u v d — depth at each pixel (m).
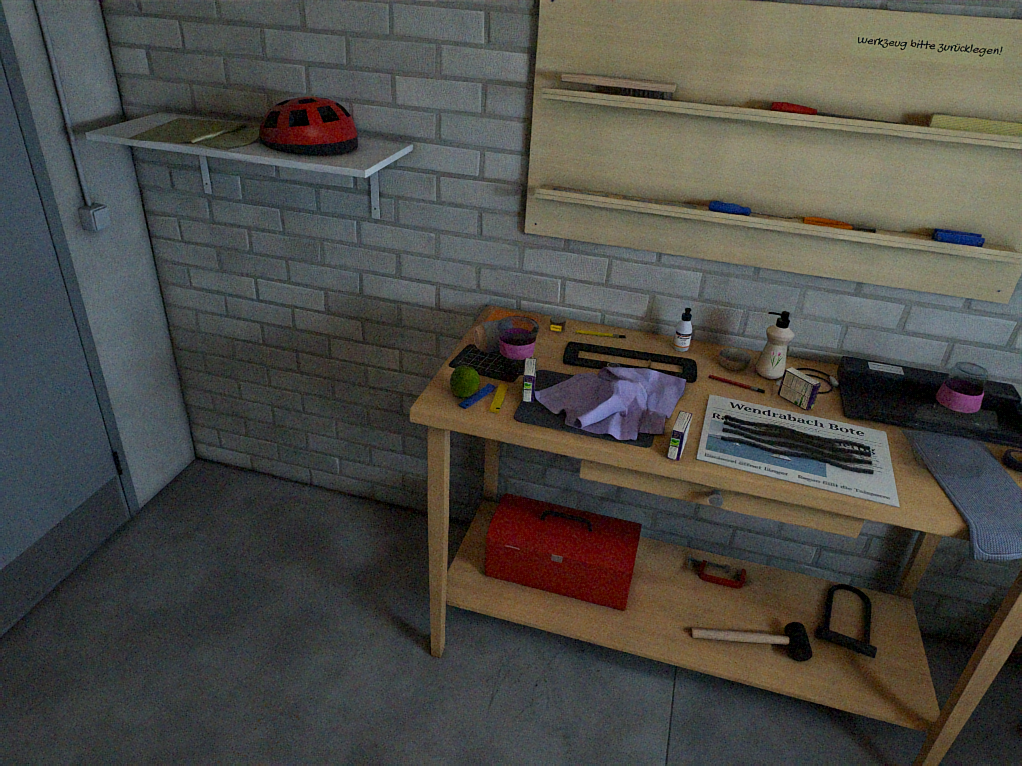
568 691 2.064
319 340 2.415
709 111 1.649
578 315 2.103
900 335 1.876
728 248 1.871
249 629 2.191
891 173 1.682
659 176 1.832
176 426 2.723
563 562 2.037
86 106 2.070
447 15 1.805
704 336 2.026
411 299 2.235
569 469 2.388
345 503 2.691
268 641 2.157
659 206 1.785
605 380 1.808
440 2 1.798
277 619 2.227
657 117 1.766
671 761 1.902
